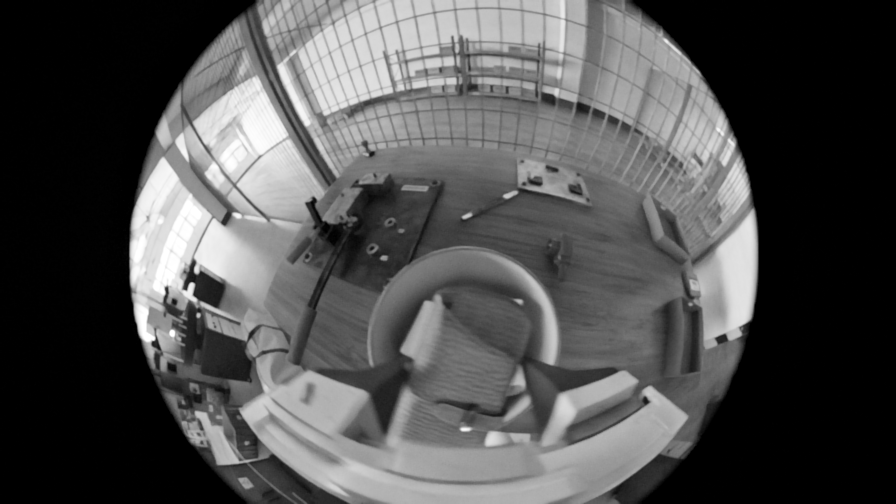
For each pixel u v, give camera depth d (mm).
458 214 323
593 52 1281
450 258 211
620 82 1526
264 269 1412
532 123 2256
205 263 2203
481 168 387
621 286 209
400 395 86
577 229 277
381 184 333
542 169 356
